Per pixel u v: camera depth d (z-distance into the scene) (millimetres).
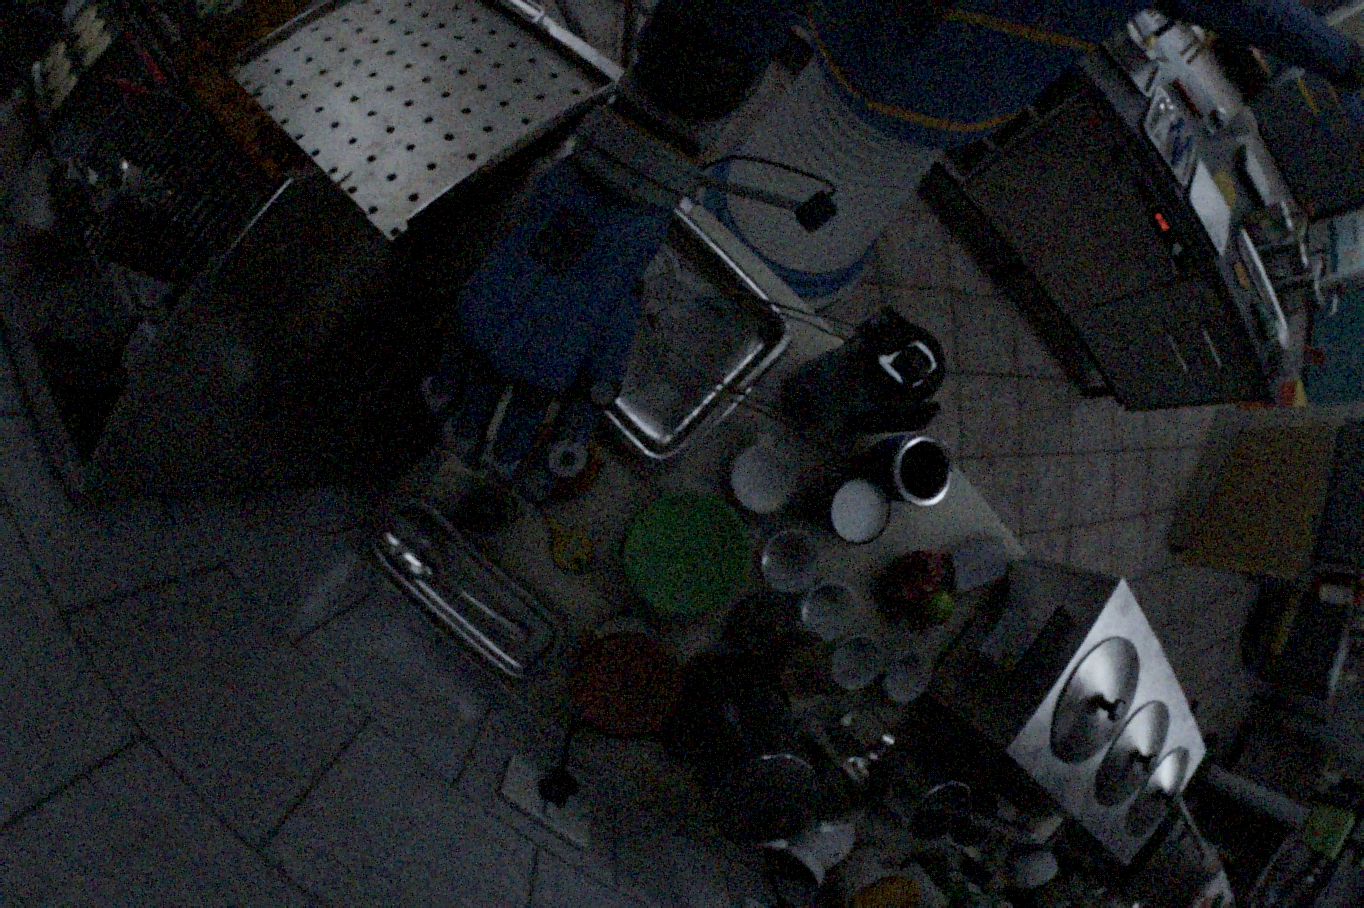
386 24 579
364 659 462
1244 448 1603
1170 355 1214
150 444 295
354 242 377
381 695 438
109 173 326
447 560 633
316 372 468
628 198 311
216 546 389
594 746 652
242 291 298
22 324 224
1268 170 2234
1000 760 671
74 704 152
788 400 691
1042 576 642
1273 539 1208
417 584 622
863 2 541
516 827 416
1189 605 1884
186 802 181
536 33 634
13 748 93
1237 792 1500
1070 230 1228
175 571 317
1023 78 610
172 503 368
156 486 328
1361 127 1267
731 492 660
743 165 1230
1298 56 281
